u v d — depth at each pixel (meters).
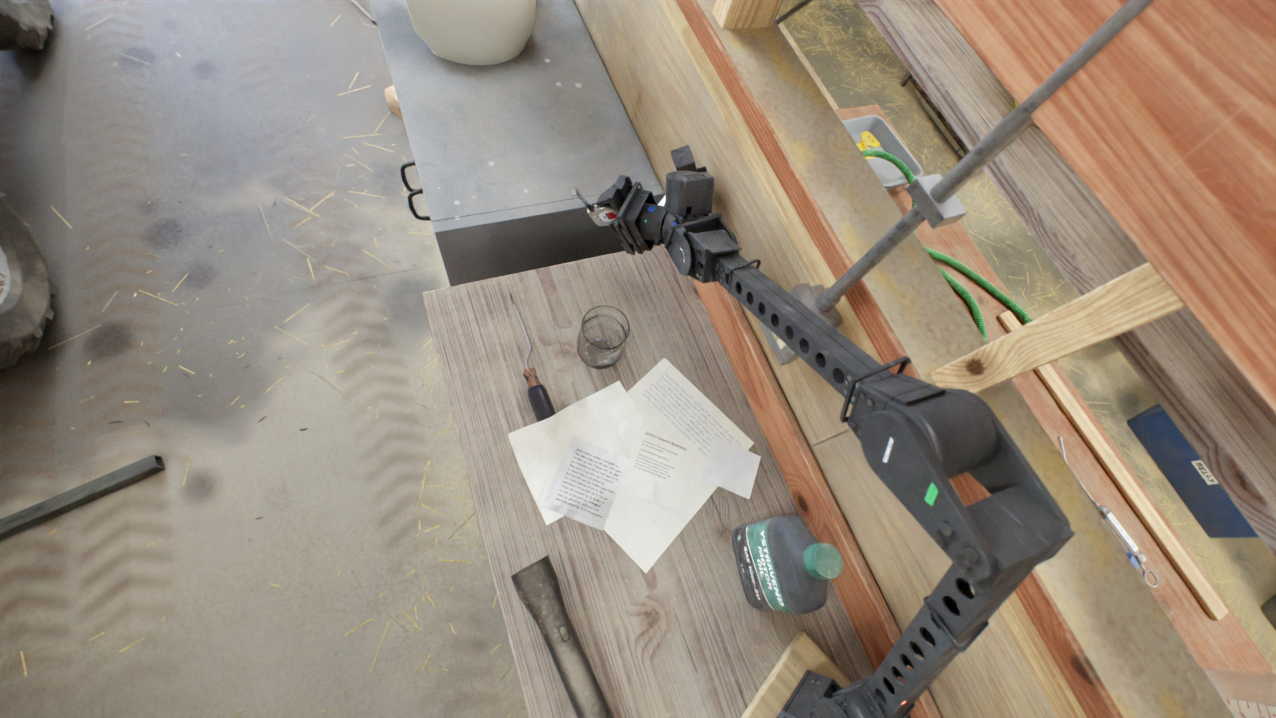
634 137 1.074
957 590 0.388
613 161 1.033
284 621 1.324
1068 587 0.485
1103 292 0.387
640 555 0.744
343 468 1.504
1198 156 0.294
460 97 1.013
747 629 0.736
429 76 1.019
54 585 1.255
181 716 1.207
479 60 1.047
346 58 2.161
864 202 0.650
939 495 0.353
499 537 0.715
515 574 0.661
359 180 1.926
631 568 0.736
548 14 1.179
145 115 1.842
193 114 1.887
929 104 2.874
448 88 1.016
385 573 1.418
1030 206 0.501
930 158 2.776
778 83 0.714
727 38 0.732
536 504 0.744
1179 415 0.435
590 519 0.750
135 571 1.300
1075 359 2.374
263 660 1.283
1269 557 2.137
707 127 0.824
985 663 0.576
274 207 1.803
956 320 0.599
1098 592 0.490
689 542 0.769
